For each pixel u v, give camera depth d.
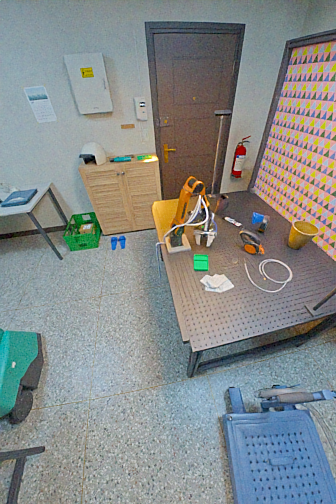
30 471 0.934
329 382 1.211
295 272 0.987
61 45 1.420
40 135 1.842
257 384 1.237
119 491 0.885
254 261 1.061
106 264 2.166
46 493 0.870
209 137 2.175
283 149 1.280
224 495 0.861
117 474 0.936
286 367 1.303
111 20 1.374
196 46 1.581
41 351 1.381
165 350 1.436
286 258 1.068
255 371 1.298
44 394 1.227
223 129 2.137
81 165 1.913
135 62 1.590
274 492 0.758
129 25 1.414
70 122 1.818
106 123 1.887
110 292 1.867
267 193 1.540
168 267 1.056
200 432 1.064
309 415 0.963
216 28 1.503
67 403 1.189
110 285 1.934
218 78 1.780
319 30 1.436
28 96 1.605
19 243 2.529
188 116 1.979
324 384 1.205
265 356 1.369
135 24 1.416
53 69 1.515
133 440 1.046
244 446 0.893
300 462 0.828
